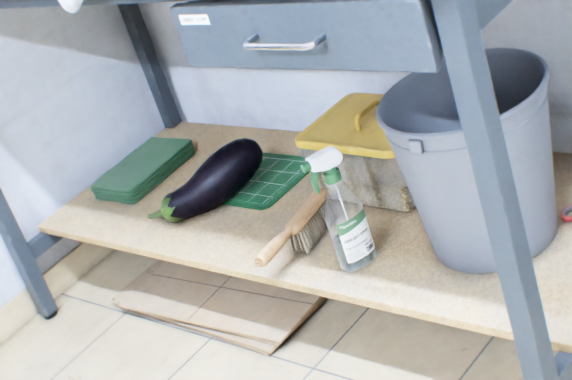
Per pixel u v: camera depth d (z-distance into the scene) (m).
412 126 1.985
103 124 2.896
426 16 1.353
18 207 2.722
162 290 2.610
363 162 2.266
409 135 1.759
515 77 1.935
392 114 1.938
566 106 2.129
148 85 3.000
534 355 1.565
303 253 2.158
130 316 2.620
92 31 2.838
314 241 2.164
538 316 1.548
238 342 2.341
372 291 1.958
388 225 2.140
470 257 1.874
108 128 2.910
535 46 2.101
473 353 2.063
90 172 2.880
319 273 2.072
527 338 1.555
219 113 2.919
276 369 2.232
